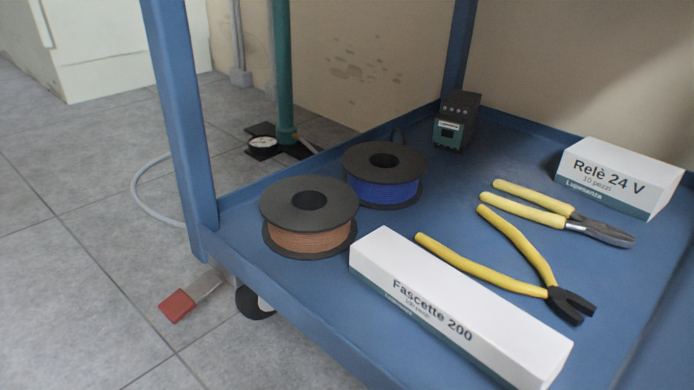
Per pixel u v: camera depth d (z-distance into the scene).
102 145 1.000
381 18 0.927
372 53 0.979
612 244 0.501
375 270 0.422
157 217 0.776
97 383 0.521
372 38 0.963
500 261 0.478
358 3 0.953
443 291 0.390
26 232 0.742
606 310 0.425
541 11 0.712
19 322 0.590
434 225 0.527
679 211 0.569
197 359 0.551
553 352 0.341
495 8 0.760
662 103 0.649
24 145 0.988
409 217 0.539
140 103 1.203
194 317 0.606
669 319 0.174
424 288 0.393
